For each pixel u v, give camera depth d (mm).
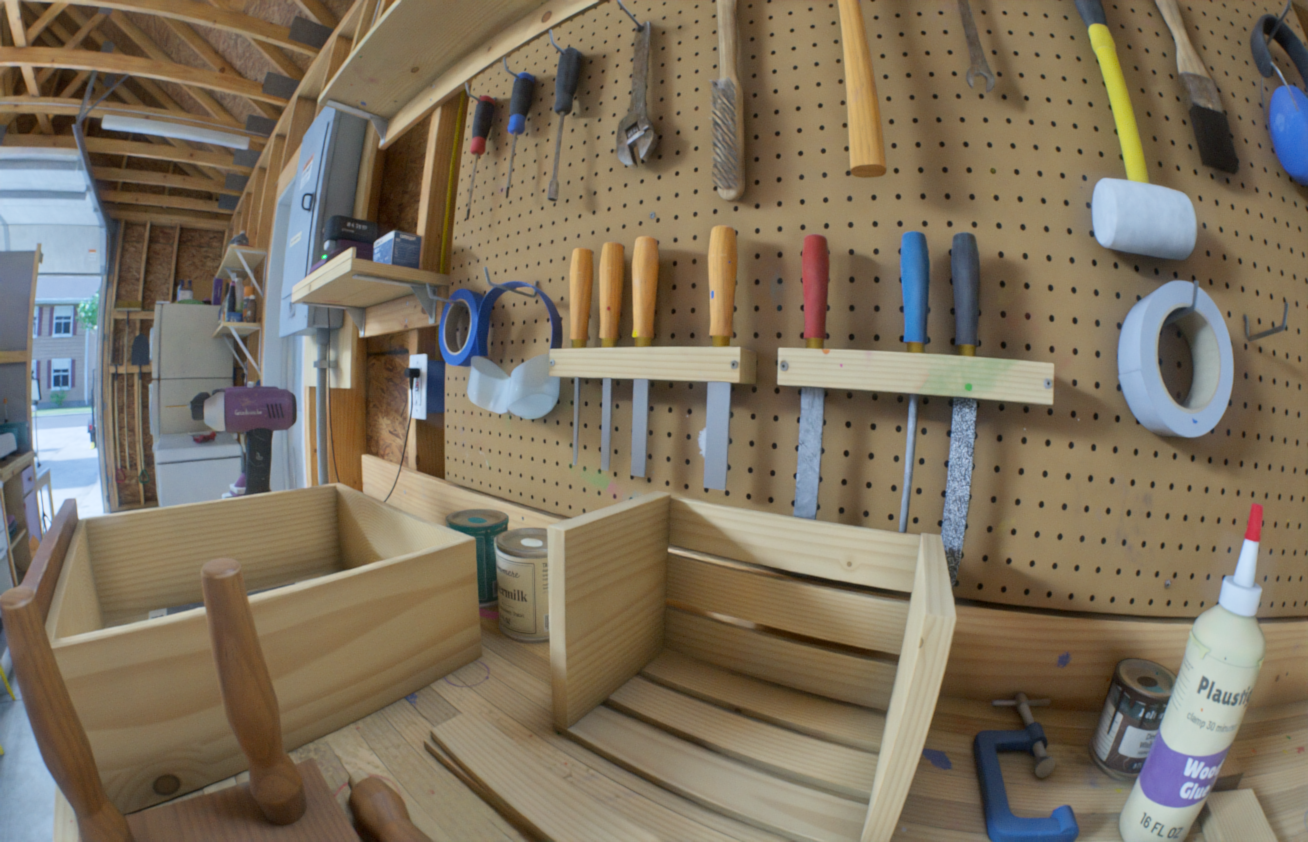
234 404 496
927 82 346
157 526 343
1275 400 144
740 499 488
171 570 356
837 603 375
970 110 326
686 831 252
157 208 2665
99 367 2286
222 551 426
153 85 1824
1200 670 116
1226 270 178
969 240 316
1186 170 192
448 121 865
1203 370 194
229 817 149
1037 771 228
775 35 429
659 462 542
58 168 960
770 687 408
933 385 335
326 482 1116
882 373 359
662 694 400
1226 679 93
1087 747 232
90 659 119
